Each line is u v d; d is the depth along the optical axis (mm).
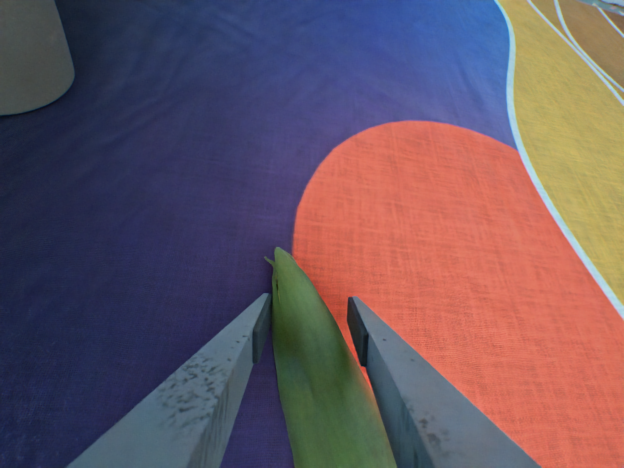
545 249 167
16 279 106
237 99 176
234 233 133
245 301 119
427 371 61
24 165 128
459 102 225
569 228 180
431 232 156
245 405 102
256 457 95
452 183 178
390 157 178
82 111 149
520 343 134
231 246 129
